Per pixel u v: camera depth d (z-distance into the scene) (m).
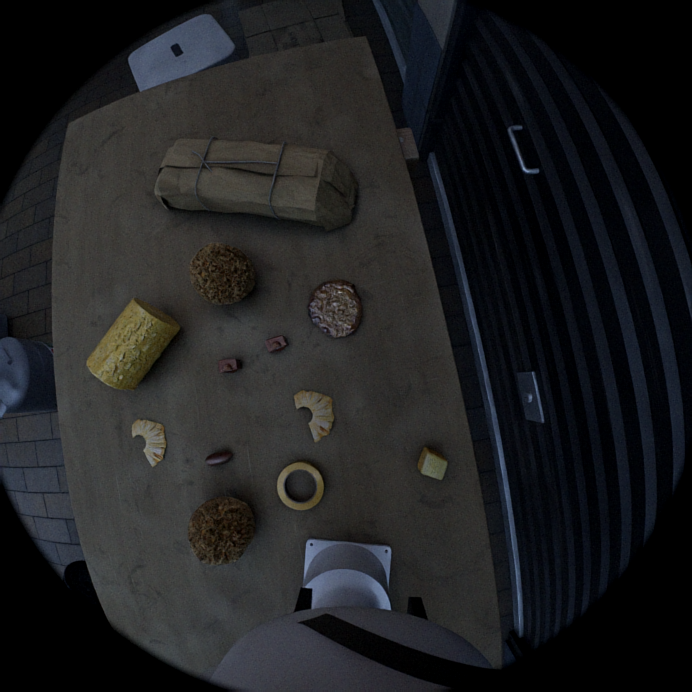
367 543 0.464
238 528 0.413
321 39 1.414
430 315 0.501
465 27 0.715
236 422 0.496
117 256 0.542
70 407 0.514
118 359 0.437
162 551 0.477
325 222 0.498
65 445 0.506
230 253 0.452
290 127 0.555
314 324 0.505
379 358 0.497
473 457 0.472
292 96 0.564
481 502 0.463
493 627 0.436
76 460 0.502
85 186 0.567
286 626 0.069
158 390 0.509
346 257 0.519
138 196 0.555
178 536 0.479
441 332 0.497
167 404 0.505
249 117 0.563
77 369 0.521
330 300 0.502
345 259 0.519
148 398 0.508
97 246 0.548
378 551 0.457
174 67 0.702
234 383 0.504
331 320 0.497
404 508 0.468
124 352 0.438
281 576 0.464
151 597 0.467
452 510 0.464
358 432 0.485
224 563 0.402
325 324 0.497
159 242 0.541
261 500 0.480
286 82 0.569
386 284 0.511
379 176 0.534
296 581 0.462
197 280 0.453
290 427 0.491
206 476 0.488
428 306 0.503
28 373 0.682
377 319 0.505
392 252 0.517
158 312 0.491
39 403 0.735
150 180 0.558
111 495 0.492
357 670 0.052
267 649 0.061
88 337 0.527
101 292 0.536
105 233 0.550
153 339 0.455
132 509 0.487
